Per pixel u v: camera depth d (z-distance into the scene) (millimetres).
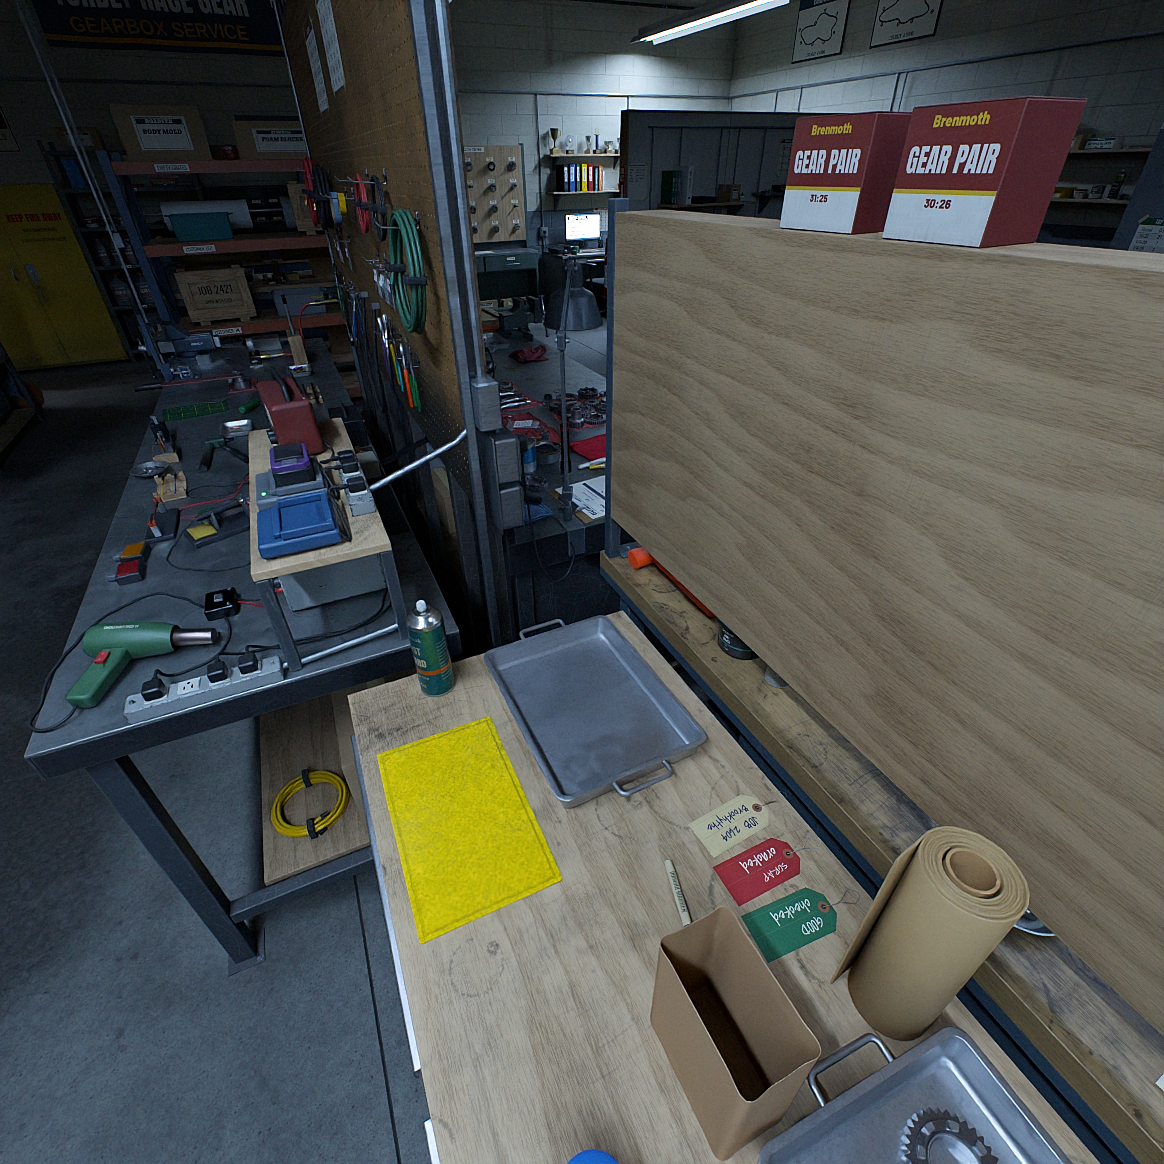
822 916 778
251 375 2869
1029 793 624
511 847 861
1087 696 548
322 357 3124
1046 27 4939
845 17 6440
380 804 926
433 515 2392
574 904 796
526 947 754
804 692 920
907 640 717
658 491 1174
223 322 4663
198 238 4344
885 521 702
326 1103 1323
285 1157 1251
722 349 890
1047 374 511
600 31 7208
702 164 5595
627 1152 596
